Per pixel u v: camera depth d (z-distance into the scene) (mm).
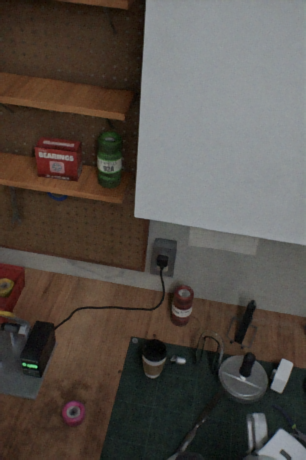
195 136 778
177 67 709
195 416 1190
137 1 938
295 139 751
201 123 761
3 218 1387
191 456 721
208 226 894
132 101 1037
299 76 687
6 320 1358
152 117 769
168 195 864
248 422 856
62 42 1018
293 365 1327
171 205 878
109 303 1450
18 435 1127
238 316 1446
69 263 1497
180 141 789
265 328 1419
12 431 1133
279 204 835
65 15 980
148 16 670
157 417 1181
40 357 1185
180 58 700
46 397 1205
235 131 760
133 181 1220
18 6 985
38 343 1210
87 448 1115
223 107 737
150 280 1482
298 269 1347
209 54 689
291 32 650
